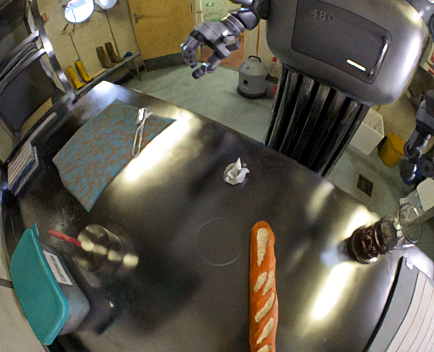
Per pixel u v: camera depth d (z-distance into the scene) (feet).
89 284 0.800
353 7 0.441
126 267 0.870
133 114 1.509
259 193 1.079
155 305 0.773
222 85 6.942
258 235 0.878
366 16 0.434
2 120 1.678
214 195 1.081
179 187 1.114
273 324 0.654
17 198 1.103
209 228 0.983
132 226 0.991
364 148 4.888
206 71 1.237
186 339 0.684
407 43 0.370
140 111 1.505
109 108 1.615
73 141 1.406
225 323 0.730
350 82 0.868
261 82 5.658
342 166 4.794
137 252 0.915
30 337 0.329
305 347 0.622
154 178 1.152
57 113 2.032
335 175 4.641
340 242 0.900
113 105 1.635
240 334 0.696
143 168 1.195
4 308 0.286
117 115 1.531
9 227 0.838
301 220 0.984
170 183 1.129
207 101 6.357
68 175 1.196
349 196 1.043
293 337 0.663
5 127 1.771
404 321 0.510
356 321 0.645
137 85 7.487
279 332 0.687
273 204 1.041
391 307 0.608
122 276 0.843
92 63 5.714
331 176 4.627
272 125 1.849
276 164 1.179
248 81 5.654
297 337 0.660
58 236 0.783
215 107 6.148
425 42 1.368
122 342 0.641
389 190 4.315
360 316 0.655
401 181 4.461
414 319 0.482
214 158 1.215
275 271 0.854
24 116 2.316
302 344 0.634
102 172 1.192
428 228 3.444
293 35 0.838
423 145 0.444
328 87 1.100
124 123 1.453
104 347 0.603
